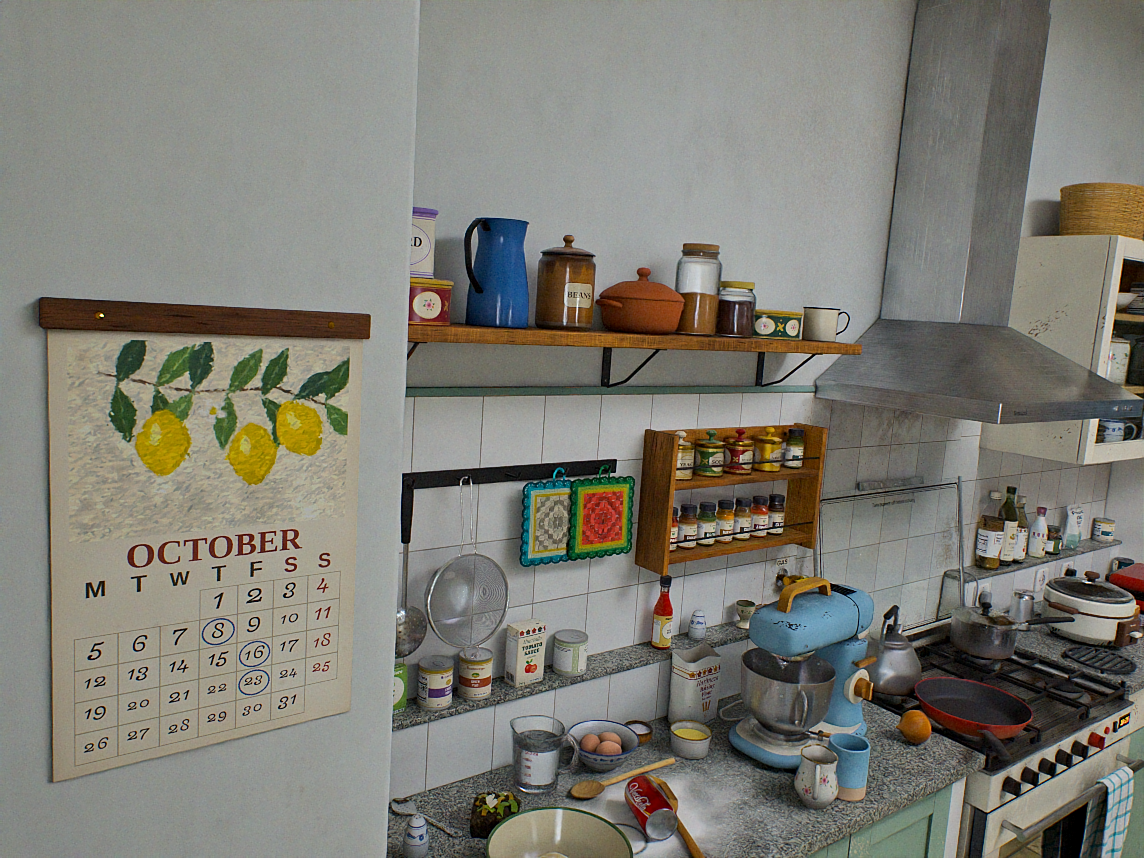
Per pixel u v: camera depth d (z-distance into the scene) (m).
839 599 1.967
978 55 2.229
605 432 1.931
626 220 1.888
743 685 1.927
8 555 0.805
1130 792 2.320
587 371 1.886
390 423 1.012
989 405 1.971
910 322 2.385
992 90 2.216
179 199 0.845
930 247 2.345
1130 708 2.438
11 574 0.809
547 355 1.817
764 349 1.901
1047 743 2.161
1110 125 3.124
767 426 2.236
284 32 0.880
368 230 0.962
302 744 1.007
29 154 0.770
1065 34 2.849
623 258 1.899
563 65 1.736
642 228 1.918
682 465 1.980
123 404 0.839
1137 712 2.594
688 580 2.162
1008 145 2.298
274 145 0.890
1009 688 2.477
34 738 0.841
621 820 1.646
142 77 0.812
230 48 0.853
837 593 2.000
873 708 2.199
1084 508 3.454
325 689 1.009
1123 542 3.517
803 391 2.310
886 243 2.452
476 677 1.736
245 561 0.931
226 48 0.851
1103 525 3.468
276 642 0.965
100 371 0.823
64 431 0.813
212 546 0.909
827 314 2.091
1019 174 2.352
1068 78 2.903
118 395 0.835
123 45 0.800
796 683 2.027
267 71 0.876
